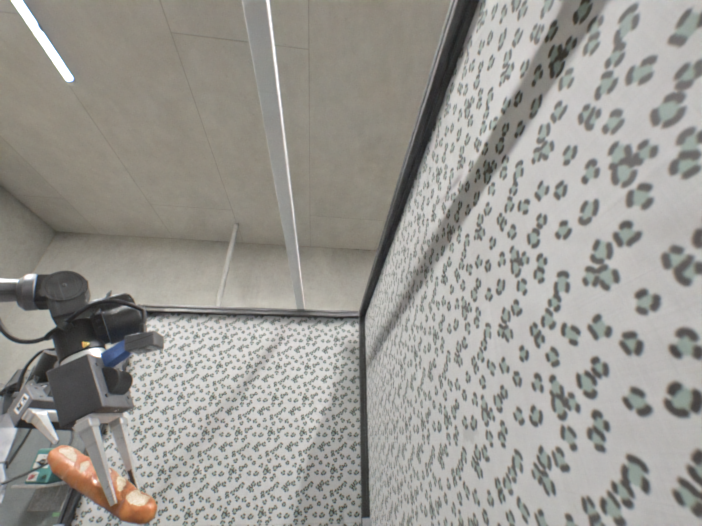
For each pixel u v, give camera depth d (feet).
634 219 0.618
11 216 7.391
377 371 3.480
